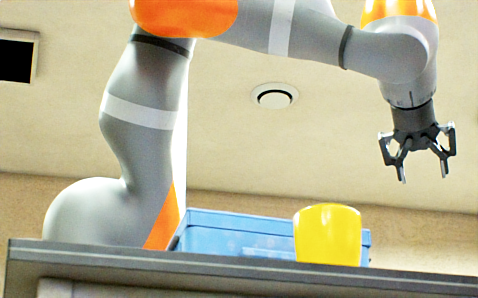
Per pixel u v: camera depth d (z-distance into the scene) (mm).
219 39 2196
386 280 1584
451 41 4482
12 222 5231
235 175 5347
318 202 5537
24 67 4570
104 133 2267
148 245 2280
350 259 1658
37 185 5329
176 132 3490
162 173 2272
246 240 1812
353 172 5320
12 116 4938
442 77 4684
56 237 2237
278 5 2176
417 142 2320
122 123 2233
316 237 1662
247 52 4547
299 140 5090
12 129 5024
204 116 4932
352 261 1660
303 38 2181
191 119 4952
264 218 1835
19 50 4476
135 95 2222
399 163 2344
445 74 4667
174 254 1547
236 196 5477
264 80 4707
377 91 4770
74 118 4949
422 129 2279
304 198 5527
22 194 5298
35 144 5127
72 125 4995
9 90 4774
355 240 1673
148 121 2232
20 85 4743
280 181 5392
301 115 4923
